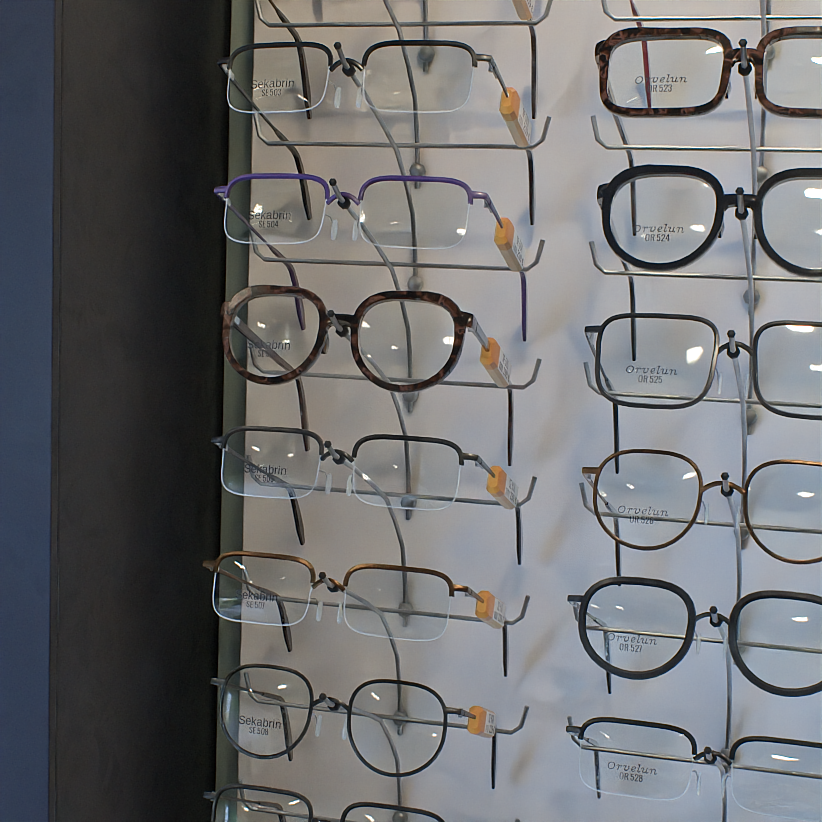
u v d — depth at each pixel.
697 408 0.840
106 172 0.817
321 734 0.924
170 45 0.881
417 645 0.900
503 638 0.862
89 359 0.812
